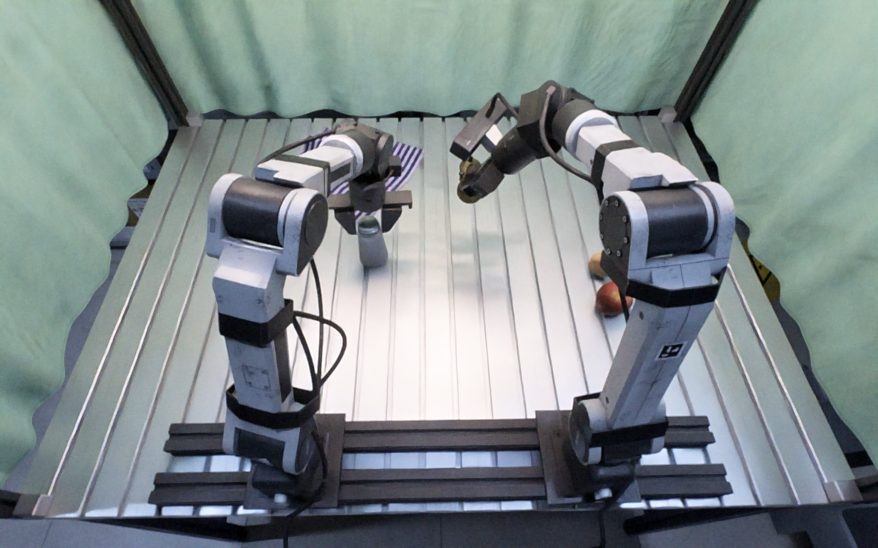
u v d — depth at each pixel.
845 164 0.713
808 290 0.792
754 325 0.831
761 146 0.887
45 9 0.770
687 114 1.116
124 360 0.787
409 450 0.692
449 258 0.922
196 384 0.776
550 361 0.794
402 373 0.776
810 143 0.792
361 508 0.662
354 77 1.059
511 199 0.995
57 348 0.779
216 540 1.273
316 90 1.119
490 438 0.678
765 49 0.894
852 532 1.208
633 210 0.376
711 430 0.725
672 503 0.667
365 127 0.622
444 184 1.036
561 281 0.880
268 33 0.971
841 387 0.731
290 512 0.659
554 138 0.599
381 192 0.720
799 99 0.796
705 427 0.695
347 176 0.548
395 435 0.687
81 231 0.828
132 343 0.805
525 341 0.809
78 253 0.811
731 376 0.774
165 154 1.531
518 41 1.020
